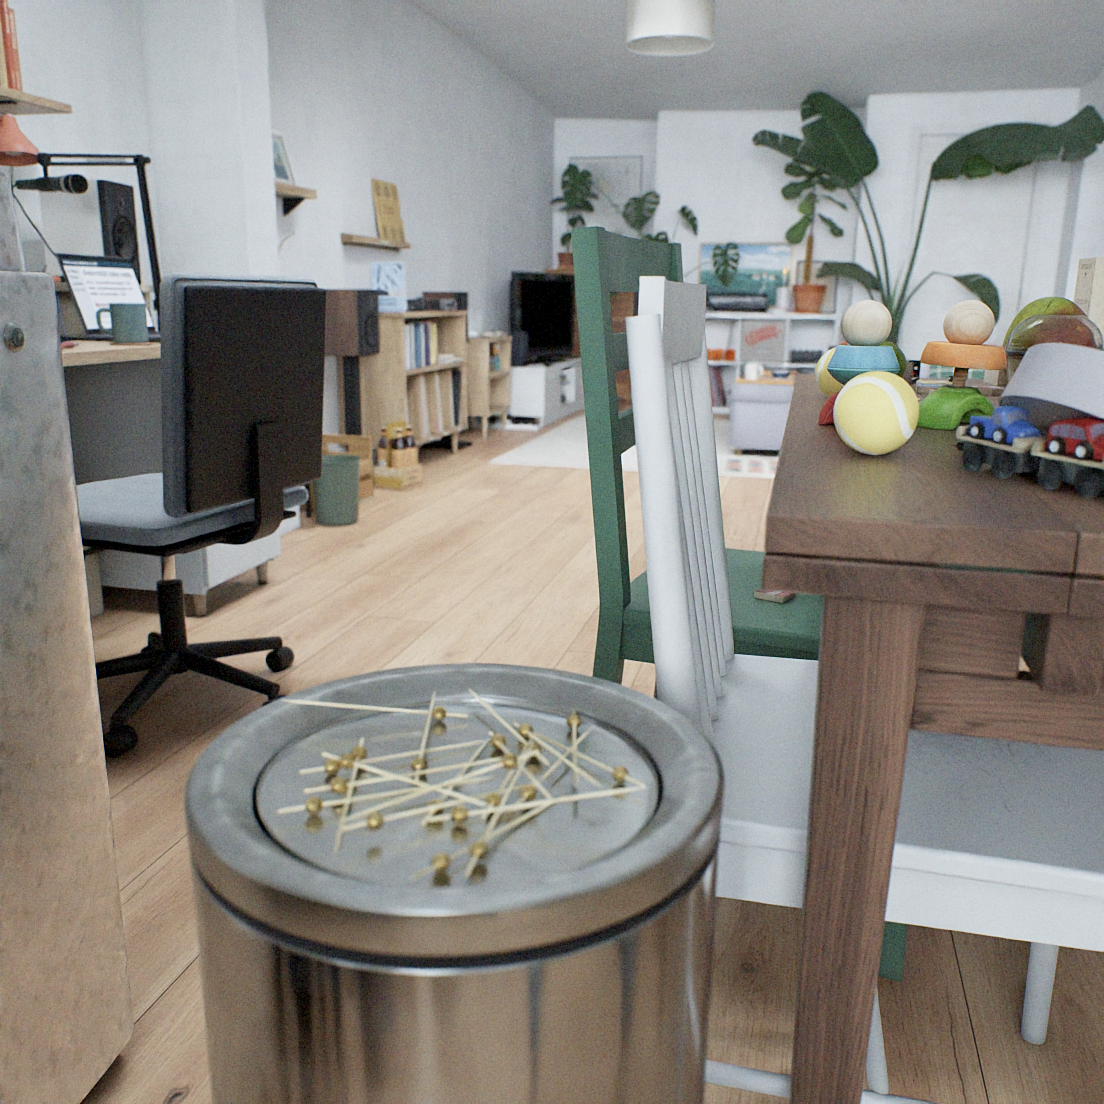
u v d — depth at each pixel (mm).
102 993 1065
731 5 4956
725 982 1292
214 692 2212
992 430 723
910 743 944
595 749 621
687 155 7762
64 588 967
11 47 2523
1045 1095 1114
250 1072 489
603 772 591
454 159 6119
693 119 7690
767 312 7839
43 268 2927
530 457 5476
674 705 786
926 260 7106
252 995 473
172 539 1808
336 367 4791
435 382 5147
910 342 7261
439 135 5853
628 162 8229
